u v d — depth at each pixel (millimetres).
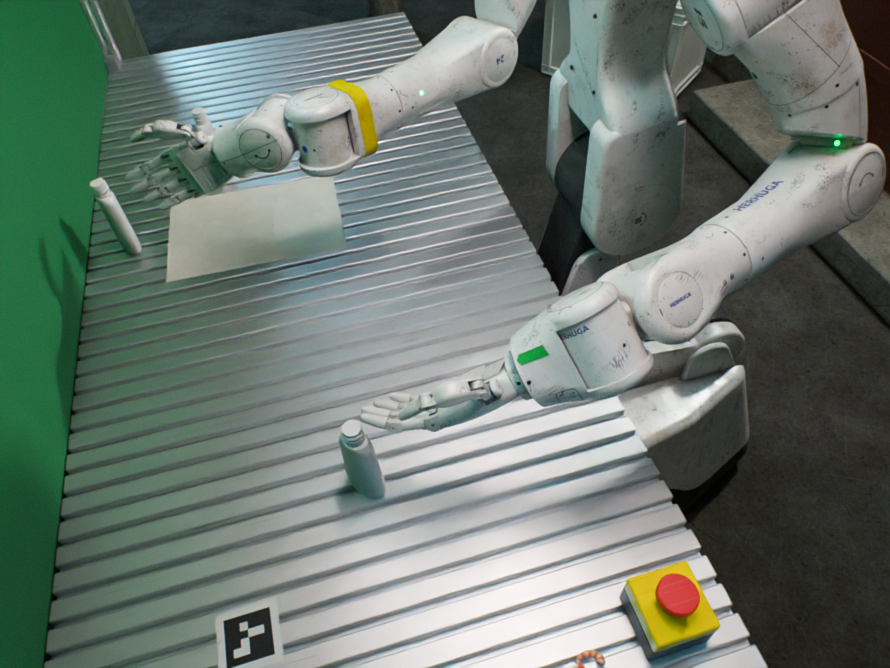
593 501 791
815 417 1767
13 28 1038
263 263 1089
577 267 1131
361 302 1022
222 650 700
